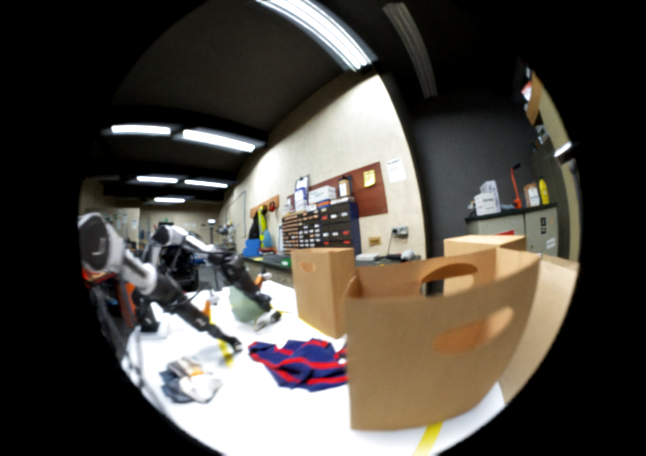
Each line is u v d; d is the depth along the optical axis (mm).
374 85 1223
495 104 841
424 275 176
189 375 107
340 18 577
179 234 293
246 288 394
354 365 91
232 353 257
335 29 607
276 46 911
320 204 1526
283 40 840
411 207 1084
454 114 1443
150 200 3768
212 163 3366
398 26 455
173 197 4058
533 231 367
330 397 158
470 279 211
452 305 70
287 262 1113
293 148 2140
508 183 1015
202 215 6284
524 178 782
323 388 180
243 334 364
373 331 89
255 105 1919
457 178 1583
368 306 92
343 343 347
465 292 68
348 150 1479
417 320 78
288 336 388
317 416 109
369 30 729
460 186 1561
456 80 1125
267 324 453
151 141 1359
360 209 1382
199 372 130
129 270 67
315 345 303
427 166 1876
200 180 3409
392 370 78
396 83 1619
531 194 372
